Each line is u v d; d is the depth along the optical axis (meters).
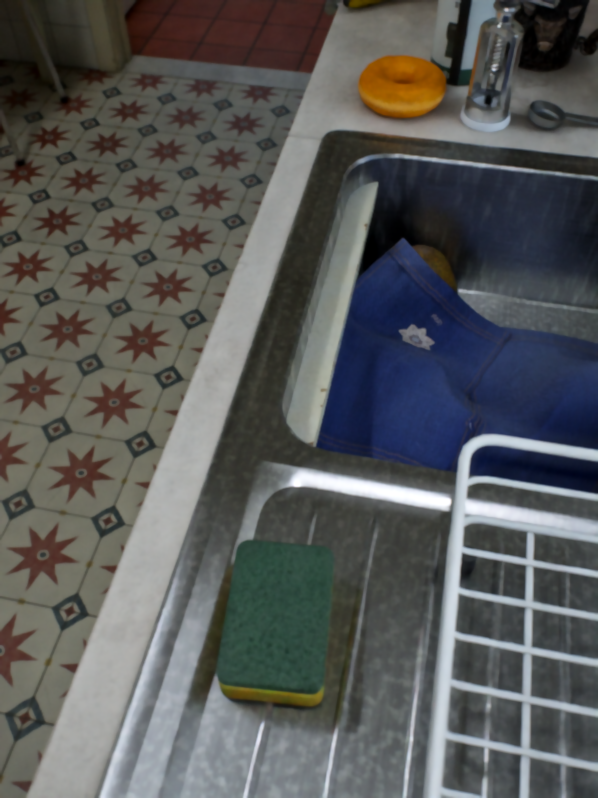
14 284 2.023
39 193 2.273
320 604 0.475
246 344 0.656
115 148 2.419
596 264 0.875
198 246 2.117
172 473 0.573
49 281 2.030
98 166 2.358
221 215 2.203
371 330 0.833
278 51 2.807
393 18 1.034
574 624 0.502
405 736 0.458
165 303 1.975
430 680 0.479
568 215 0.837
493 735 0.456
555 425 0.713
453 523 0.425
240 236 2.143
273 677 0.447
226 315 0.678
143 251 2.105
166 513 0.551
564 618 0.501
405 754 0.451
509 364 0.856
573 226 0.846
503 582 0.521
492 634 0.495
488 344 0.878
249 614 0.472
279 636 0.463
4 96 2.619
